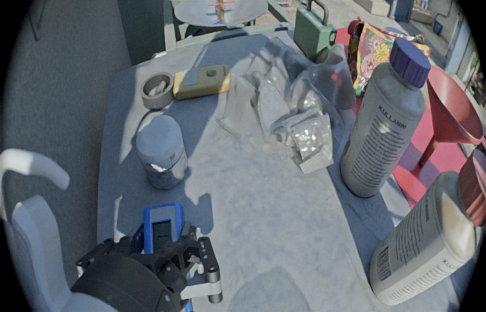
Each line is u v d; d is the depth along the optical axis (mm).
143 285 107
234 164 314
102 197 279
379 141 219
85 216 340
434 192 134
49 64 257
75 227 292
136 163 312
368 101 221
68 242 258
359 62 351
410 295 163
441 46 3084
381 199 283
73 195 310
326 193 291
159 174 265
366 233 258
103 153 321
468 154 1005
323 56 432
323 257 244
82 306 69
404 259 160
